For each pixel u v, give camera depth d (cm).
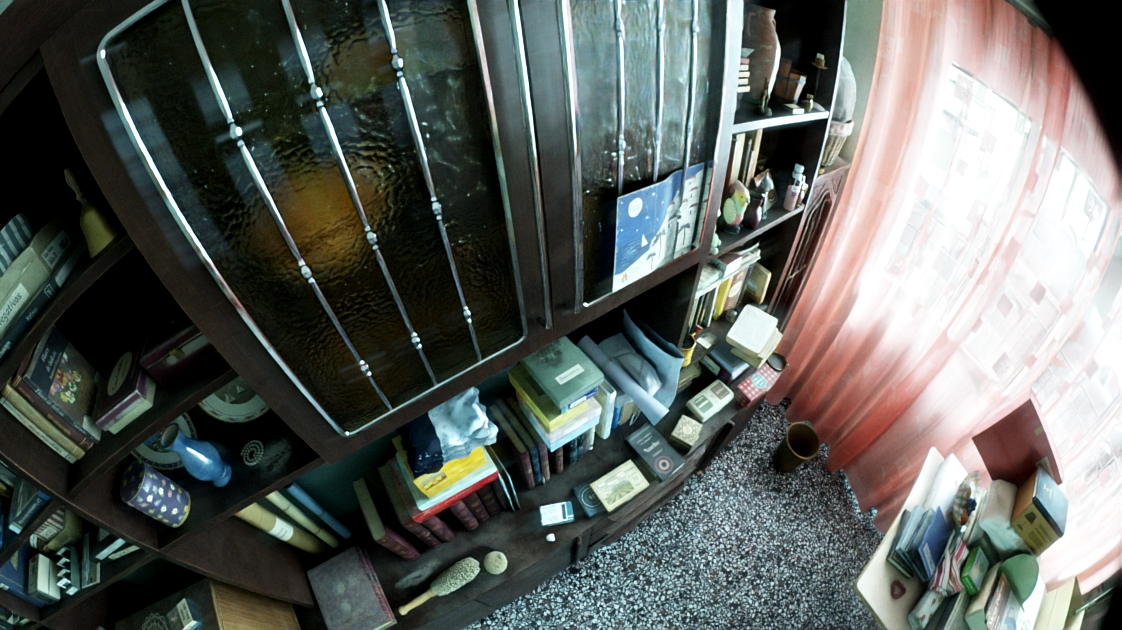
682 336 104.6
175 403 41.9
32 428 30.1
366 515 99.8
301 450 63.0
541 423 100.2
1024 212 34.1
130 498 45.4
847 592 132.7
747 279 125.0
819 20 53.3
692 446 126.4
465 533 120.2
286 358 45.5
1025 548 35.6
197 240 29.2
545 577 149.1
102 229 26.2
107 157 18.7
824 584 139.6
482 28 29.8
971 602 48.8
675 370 111.9
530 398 98.8
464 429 82.5
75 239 33.4
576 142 44.3
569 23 32.2
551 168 46.3
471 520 114.4
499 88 35.7
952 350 83.4
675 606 153.3
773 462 185.4
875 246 112.0
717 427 128.9
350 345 48.5
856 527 151.0
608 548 176.1
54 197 27.8
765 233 118.6
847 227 119.4
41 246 23.7
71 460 37.9
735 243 87.8
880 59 62.7
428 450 81.9
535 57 34.6
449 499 95.3
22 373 26.4
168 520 52.9
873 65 70.8
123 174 20.8
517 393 106.7
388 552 118.7
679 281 93.3
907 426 118.6
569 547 128.3
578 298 61.0
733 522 171.5
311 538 114.7
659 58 40.4
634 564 169.2
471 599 107.1
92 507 39.9
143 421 41.0
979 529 61.4
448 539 116.3
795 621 133.5
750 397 126.8
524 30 31.7
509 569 111.5
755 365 122.5
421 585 111.1
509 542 116.7
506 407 114.6
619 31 35.3
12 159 17.0
